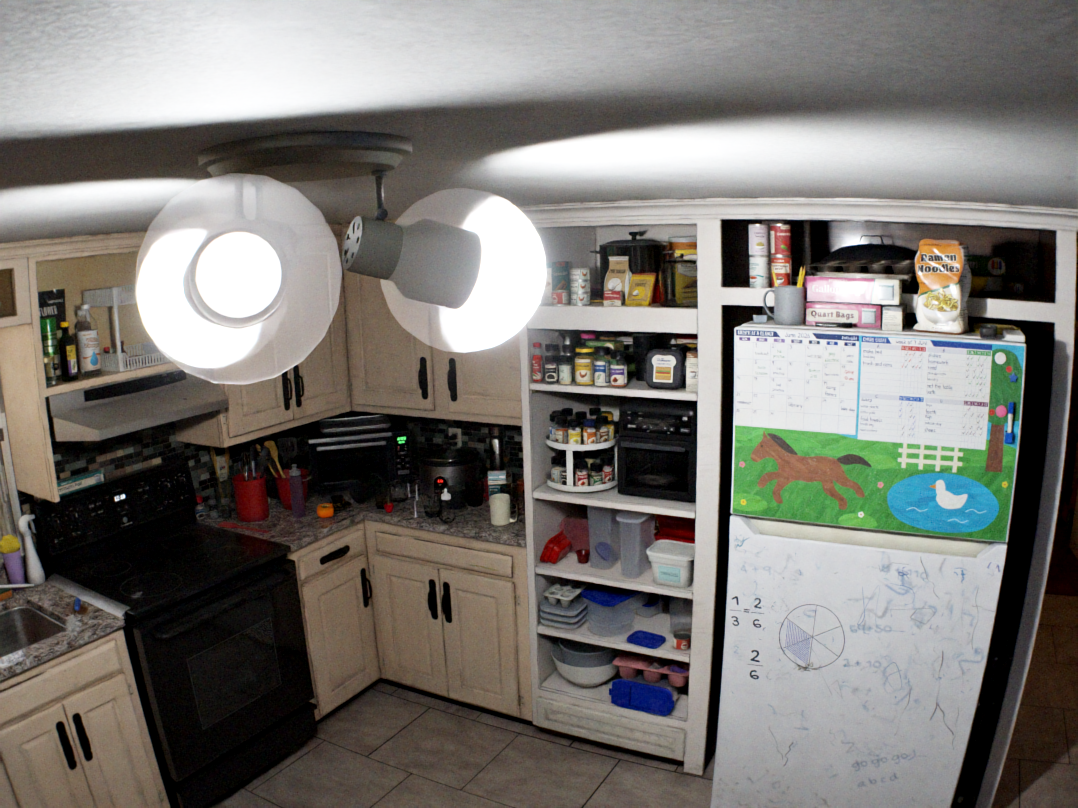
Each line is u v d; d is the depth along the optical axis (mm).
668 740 2990
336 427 3870
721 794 2638
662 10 450
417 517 3420
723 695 2565
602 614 3171
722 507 2828
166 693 2527
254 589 2890
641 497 2972
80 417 2509
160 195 1452
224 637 2766
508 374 3386
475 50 548
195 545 3057
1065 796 2483
